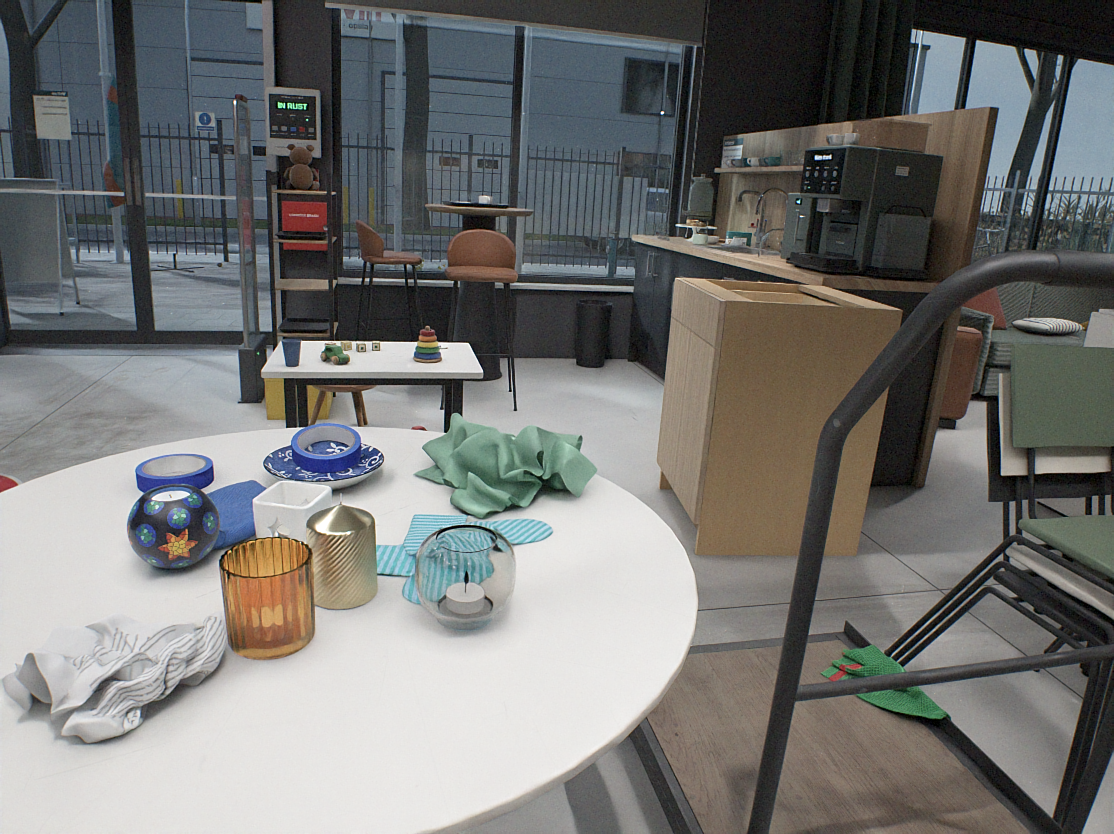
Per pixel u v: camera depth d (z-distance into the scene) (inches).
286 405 108.13
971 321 193.89
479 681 25.33
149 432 134.44
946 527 114.71
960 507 123.02
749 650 68.72
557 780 21.51
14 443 124.71
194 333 202.06
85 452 122.97
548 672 26.05
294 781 20.44
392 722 23.07
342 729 22.60
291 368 106.24
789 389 95.31
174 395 157.57
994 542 110.22
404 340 203.61
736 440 96.73
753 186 188.43
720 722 58.83
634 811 57.81
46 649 24.14
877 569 99.92
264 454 44.61
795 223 137.42
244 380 154.07
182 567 30.74
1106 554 53.87
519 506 39.63
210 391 162.07
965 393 165.12
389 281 196.78
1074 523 59.60
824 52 205.26
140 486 38.21
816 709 60.93
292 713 23.12
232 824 18.85
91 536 33.25
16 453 120.44
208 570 31.16
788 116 208.50
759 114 206.53
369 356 116.29
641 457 137.80
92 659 21.70
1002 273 24.66
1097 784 44.56
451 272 152.65
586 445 142.48
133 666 22.47
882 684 37.71
